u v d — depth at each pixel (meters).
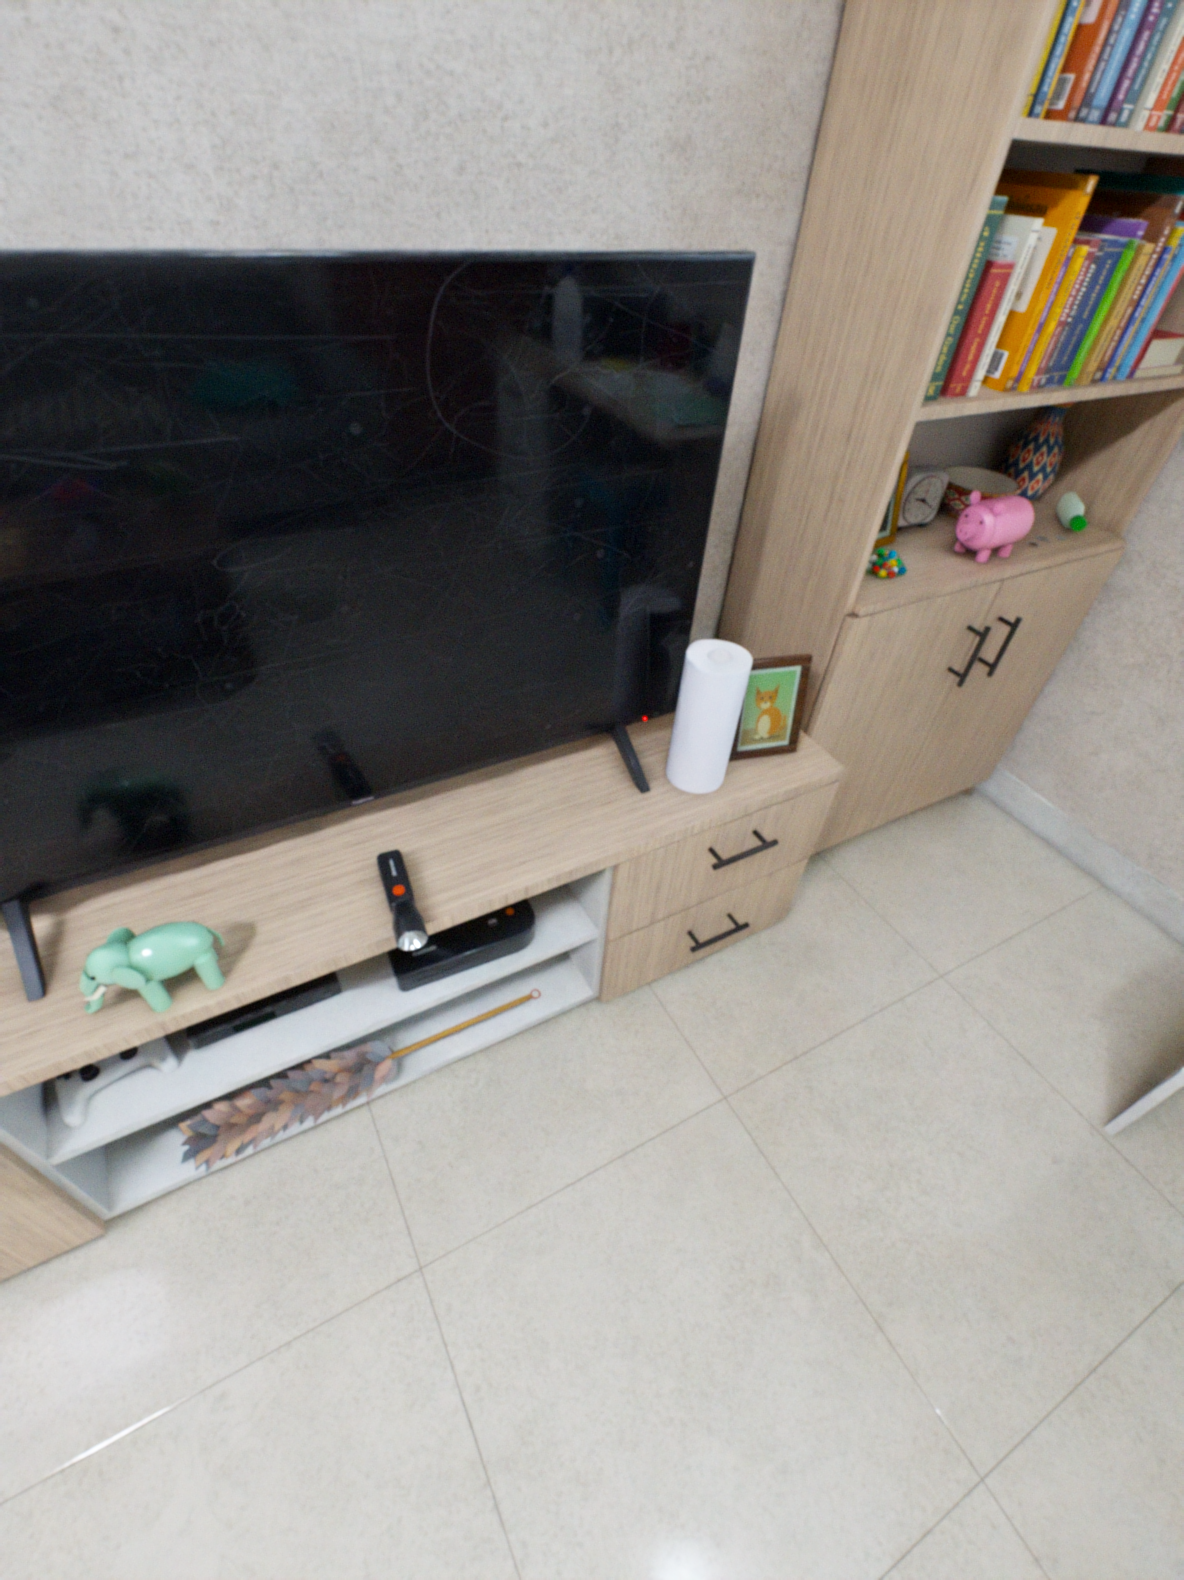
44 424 0.611
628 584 1.026
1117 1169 1.298
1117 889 1.779
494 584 0.921
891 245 0.960
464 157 0.843
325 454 0.730
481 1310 1.091
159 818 0.901
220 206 0.770
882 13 0.884
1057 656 1.690
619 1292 1.118
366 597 0.848
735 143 0.973
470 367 0.744
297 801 0.987
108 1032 0.838
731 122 0.955
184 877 1.011
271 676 0.854
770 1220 1.205
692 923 1.370
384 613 0.873
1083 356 1.136
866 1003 1.521
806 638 1.320
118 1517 0.912
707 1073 1.387
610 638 1.075
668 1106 1.336
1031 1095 1.392
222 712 0.853
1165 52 0.870
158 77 0.693
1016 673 1.642
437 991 1.159
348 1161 1.235
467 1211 1.189
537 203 0.907
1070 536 1.488
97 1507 0.917
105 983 0.803
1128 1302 1.147
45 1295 1.075
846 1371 1.062
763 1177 1.254
